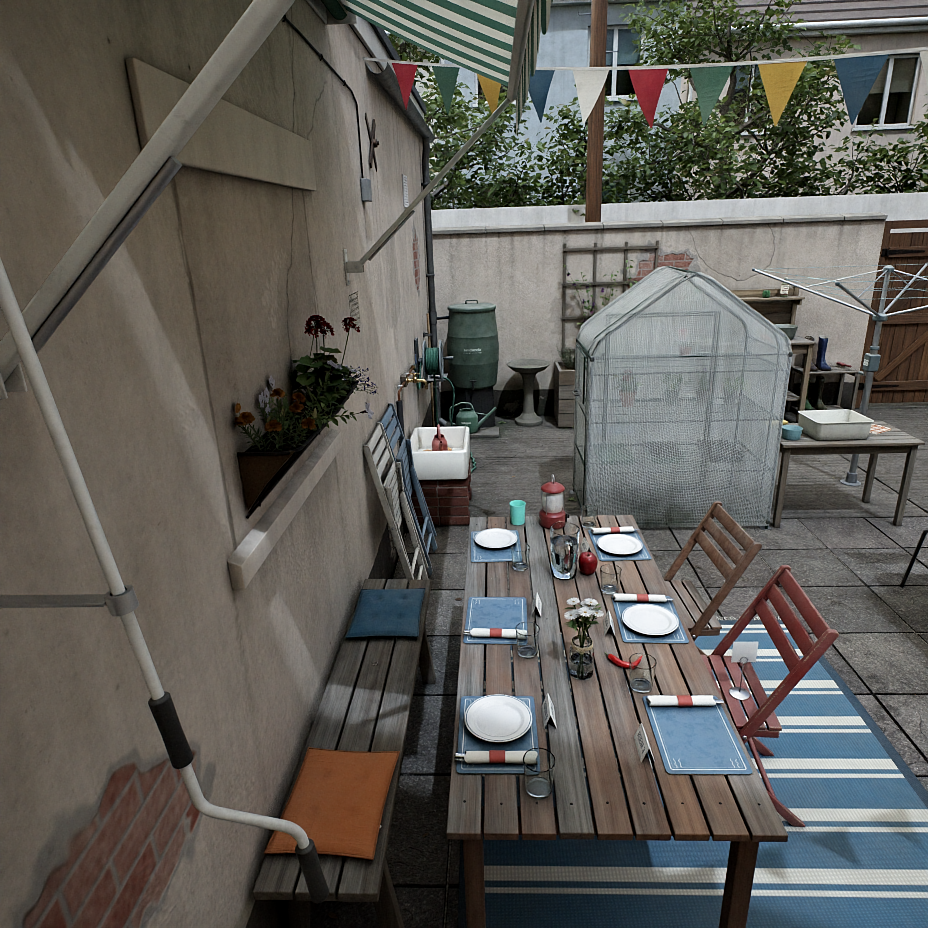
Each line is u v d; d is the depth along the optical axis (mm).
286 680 2060
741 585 3877
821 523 4623
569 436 6707
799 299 6764
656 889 2126
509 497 5248
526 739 1760
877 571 3977
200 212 1513
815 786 2490
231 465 1663
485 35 2090
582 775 1646
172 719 829
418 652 2628
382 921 1966
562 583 2530
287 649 2076
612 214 8977
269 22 660
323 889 921
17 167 930
